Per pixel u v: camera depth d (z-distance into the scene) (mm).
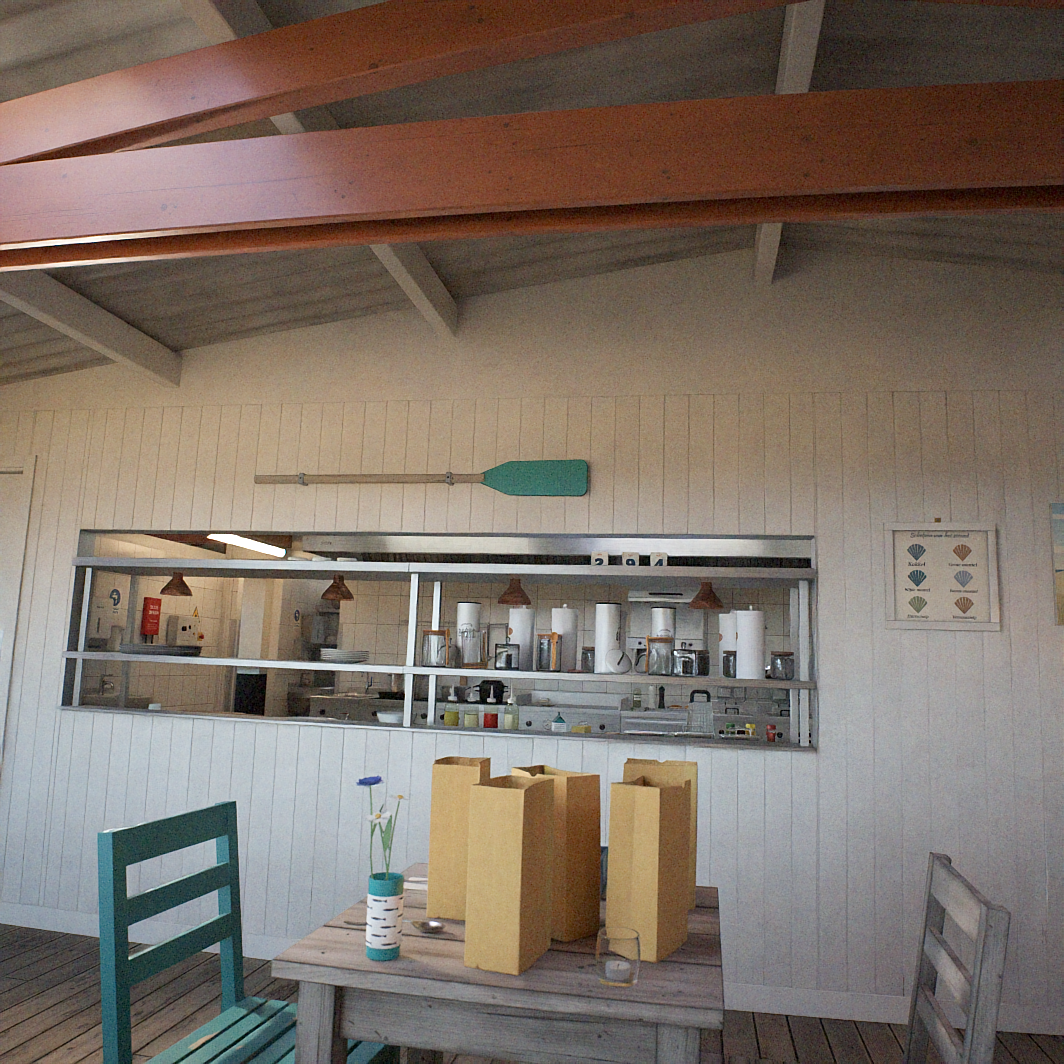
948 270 3324
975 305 3284
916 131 1528
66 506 3877
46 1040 2567
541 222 1742
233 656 7612
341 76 1802
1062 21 2064
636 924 1398
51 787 3678
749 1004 3044
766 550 5892
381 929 1344
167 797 3572
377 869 3367
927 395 3265
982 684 3074
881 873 3038
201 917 3466
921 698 3104
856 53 2304
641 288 3539
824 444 3308
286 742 3515
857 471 3270
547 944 1426
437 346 3664
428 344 3673
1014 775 3009
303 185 1741
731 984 3065
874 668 3150
